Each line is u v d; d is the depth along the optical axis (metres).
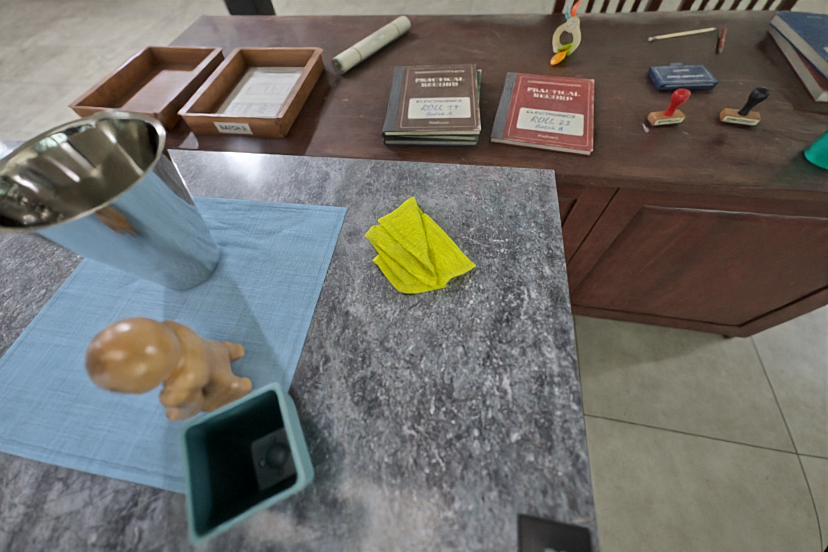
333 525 0.303
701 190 0.622
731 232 0.733
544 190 0.509
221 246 0.495
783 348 1.141
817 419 1.021
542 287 0.420
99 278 0.479
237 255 0.483
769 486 0.943
